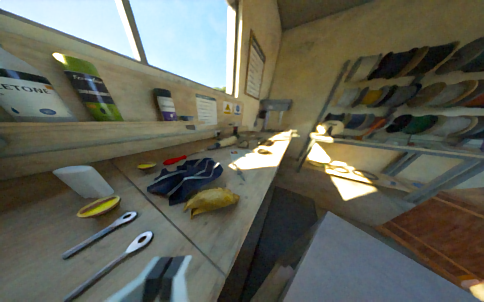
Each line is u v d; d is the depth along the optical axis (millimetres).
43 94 243
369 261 210
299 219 911
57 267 134
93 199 238
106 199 199
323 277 185
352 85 1412
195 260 148
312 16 1308
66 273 130
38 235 166
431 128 1092
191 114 697
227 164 447
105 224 188
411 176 1487
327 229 267
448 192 576
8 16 255
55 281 124
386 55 1081
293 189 1305
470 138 1064
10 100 219
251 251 678
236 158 515
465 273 546
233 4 777
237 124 876
